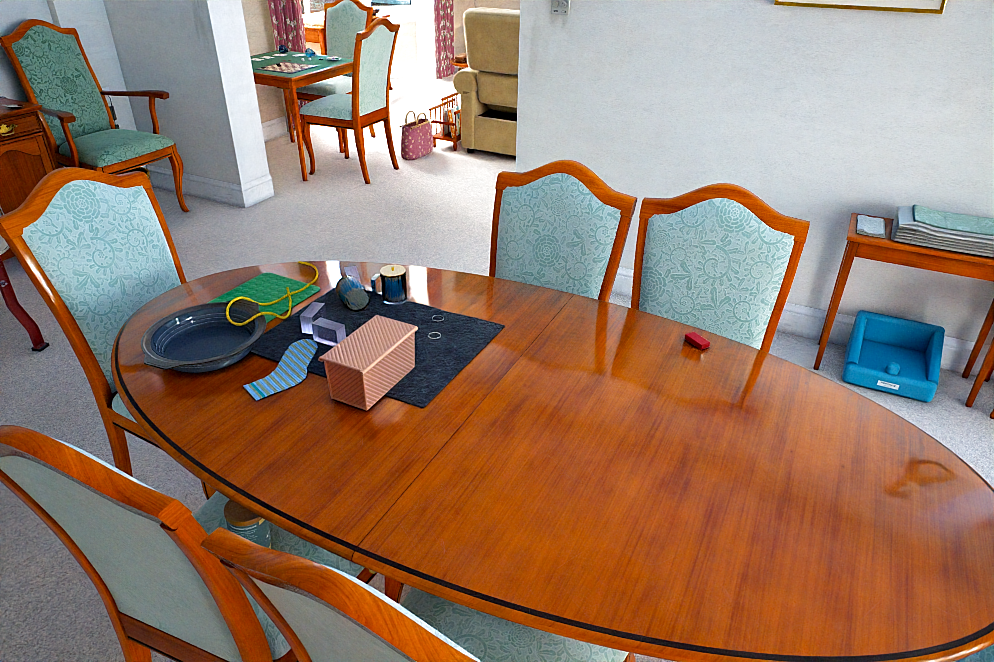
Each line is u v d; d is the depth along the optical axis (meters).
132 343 1.753
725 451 1.437
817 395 1.607
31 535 2.200
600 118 3.246
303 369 1.654
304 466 1.381
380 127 6.201
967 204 2.761
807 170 2.957
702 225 1.918
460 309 1.923
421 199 4.718
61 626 1.930
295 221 4.362
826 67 2.758
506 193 2.151
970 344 2.983
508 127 5.310
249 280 2.047
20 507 2.299
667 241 1.959
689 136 3.106
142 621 1.422
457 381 1.633
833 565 1.194
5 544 2.170
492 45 5.014
